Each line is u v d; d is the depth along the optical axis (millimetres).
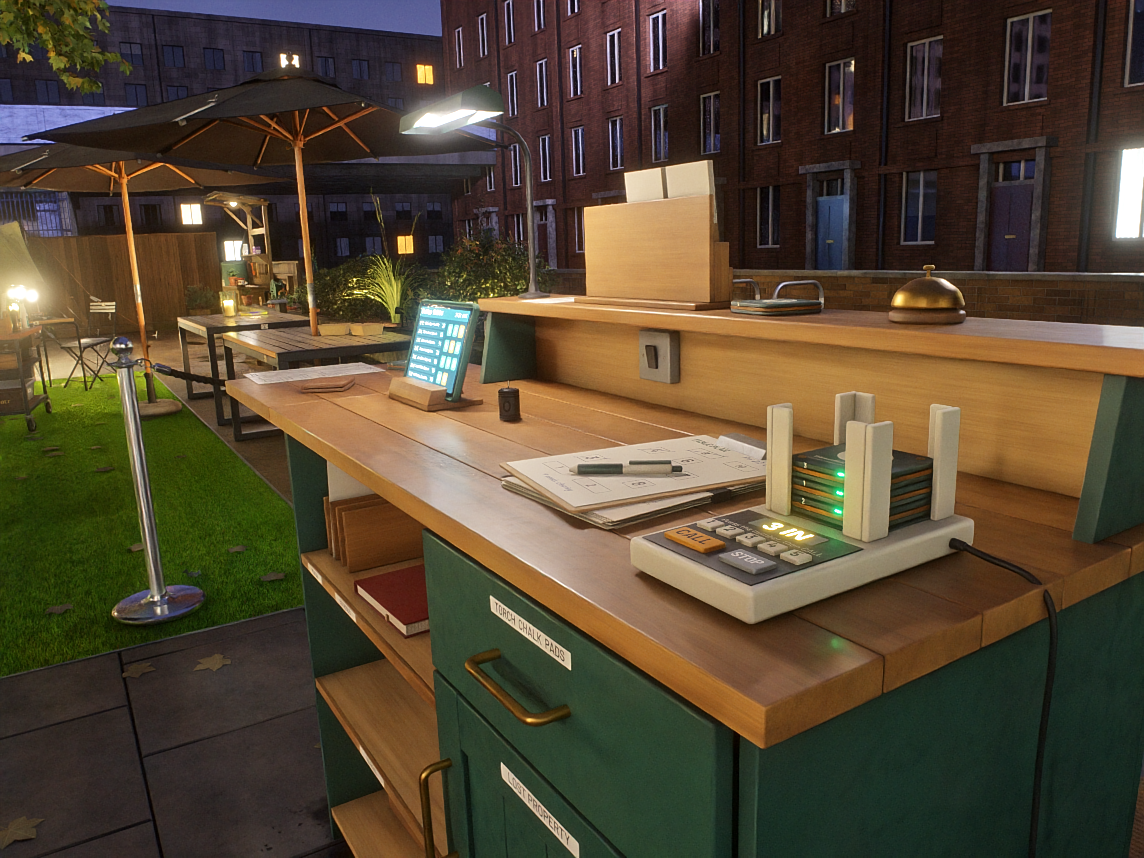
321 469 1624
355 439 1285
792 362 1202
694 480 940
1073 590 688
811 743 574
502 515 891
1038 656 725
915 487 723
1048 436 900
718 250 1269
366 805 1754
